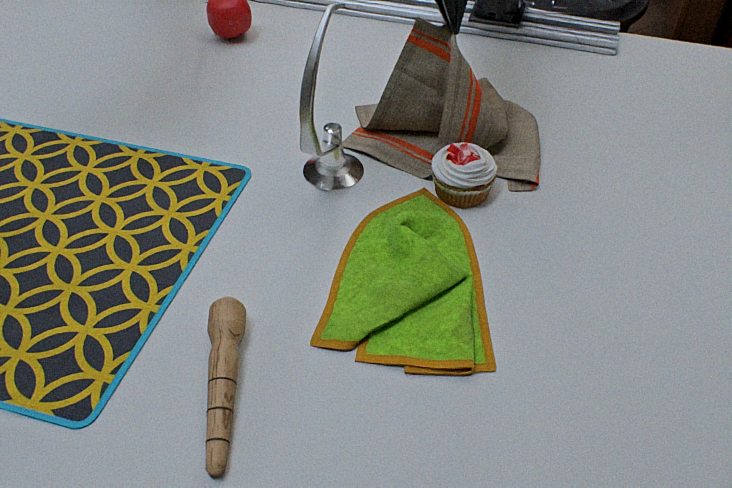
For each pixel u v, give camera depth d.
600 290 0.668
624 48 0.988
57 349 0.608
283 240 0.709
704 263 0.695
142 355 0.608
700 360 0.613
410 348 0.608
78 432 0.555
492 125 0.770
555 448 0.551
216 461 0.523
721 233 0.726
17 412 0.564
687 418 0.572
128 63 0.941
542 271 0.684
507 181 0.778
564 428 0.564
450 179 0.720
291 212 0.739
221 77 0.920
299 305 0.650
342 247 0.704
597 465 0.542
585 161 0.807
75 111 0.862
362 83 0.915
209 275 0.675
